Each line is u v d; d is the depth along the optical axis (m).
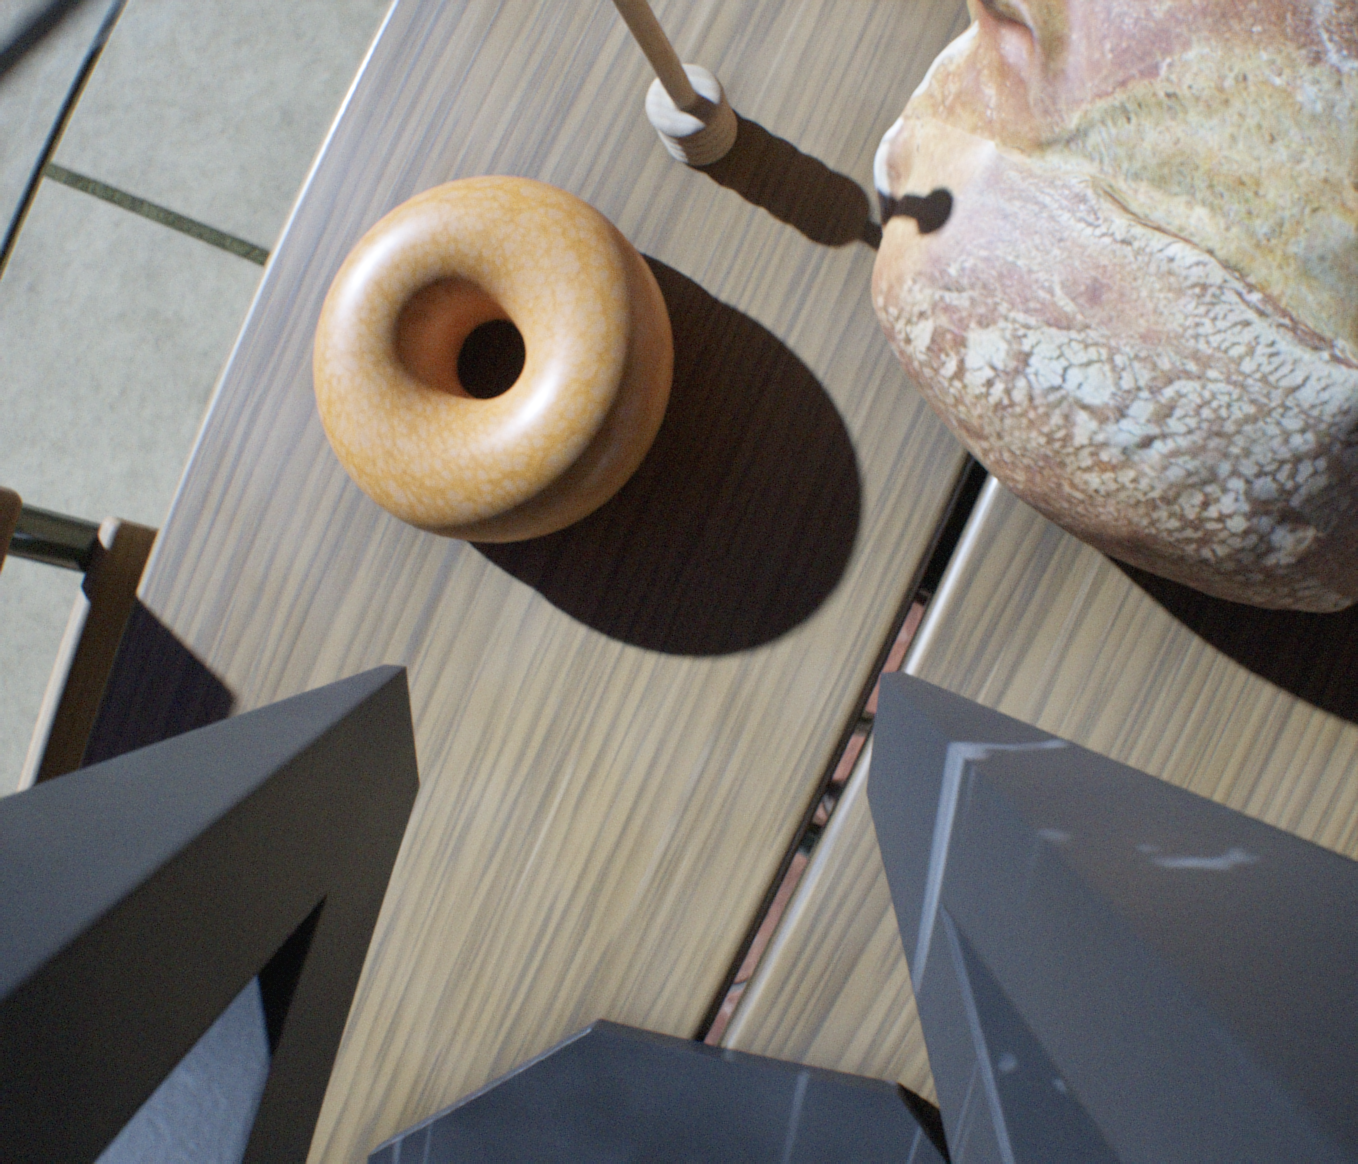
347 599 0.359
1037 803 0.059
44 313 1.226
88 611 0.400
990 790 0.062
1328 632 0.314
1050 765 0.064
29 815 0.053
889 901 0.334
